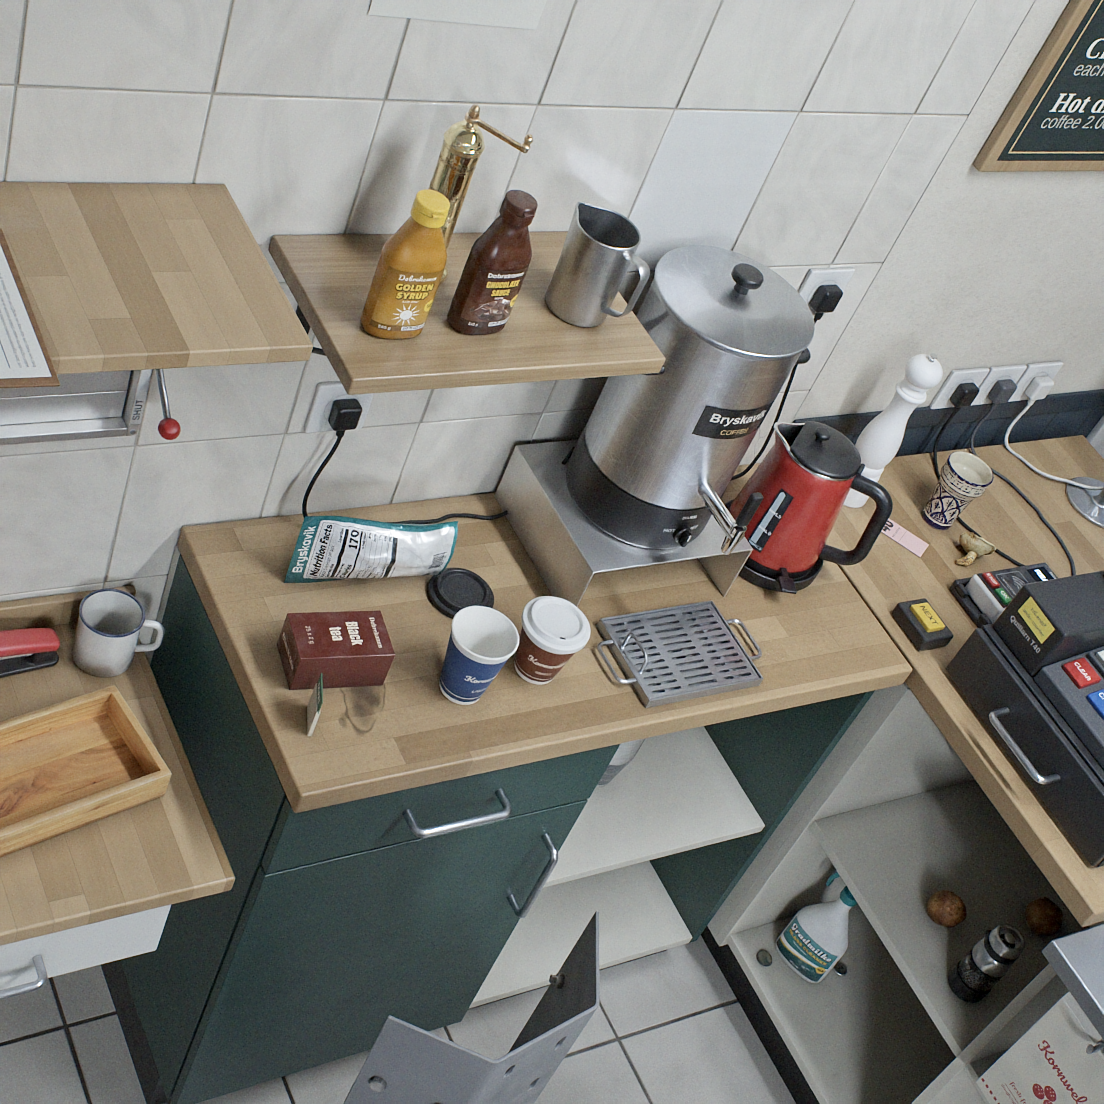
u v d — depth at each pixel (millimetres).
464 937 2572
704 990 3159
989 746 2482
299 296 1906
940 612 2662
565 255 1986
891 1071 3000
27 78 1670
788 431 2516
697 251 2241
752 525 2528
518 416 2411
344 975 2478
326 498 2355
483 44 1886
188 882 2072
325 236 1981
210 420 2136
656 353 2040
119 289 1683
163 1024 2552
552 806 2372
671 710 2318
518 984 2891
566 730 2228
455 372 1886
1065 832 2409
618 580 2466
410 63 1861
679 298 2148
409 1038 1608
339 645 2115
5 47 1636
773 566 2544
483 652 2211
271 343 1703
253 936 2257
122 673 2257
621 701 2298
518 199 1842
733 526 2242
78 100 1712
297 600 2230
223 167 1853
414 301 1854
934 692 2527
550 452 2449
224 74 1765
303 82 1816
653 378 2196
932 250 2562
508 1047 2941
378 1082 1656
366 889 2304
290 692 2119
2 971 2025
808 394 2704
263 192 1902
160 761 2116
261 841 2139
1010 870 2923
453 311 1927
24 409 1943
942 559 2760
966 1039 2639
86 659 2222
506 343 1954
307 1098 2757
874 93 2239
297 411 2195
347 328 1876
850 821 2877
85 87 1707
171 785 2161
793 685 2434
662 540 2355
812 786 2835
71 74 1687
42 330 1605
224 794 2231
